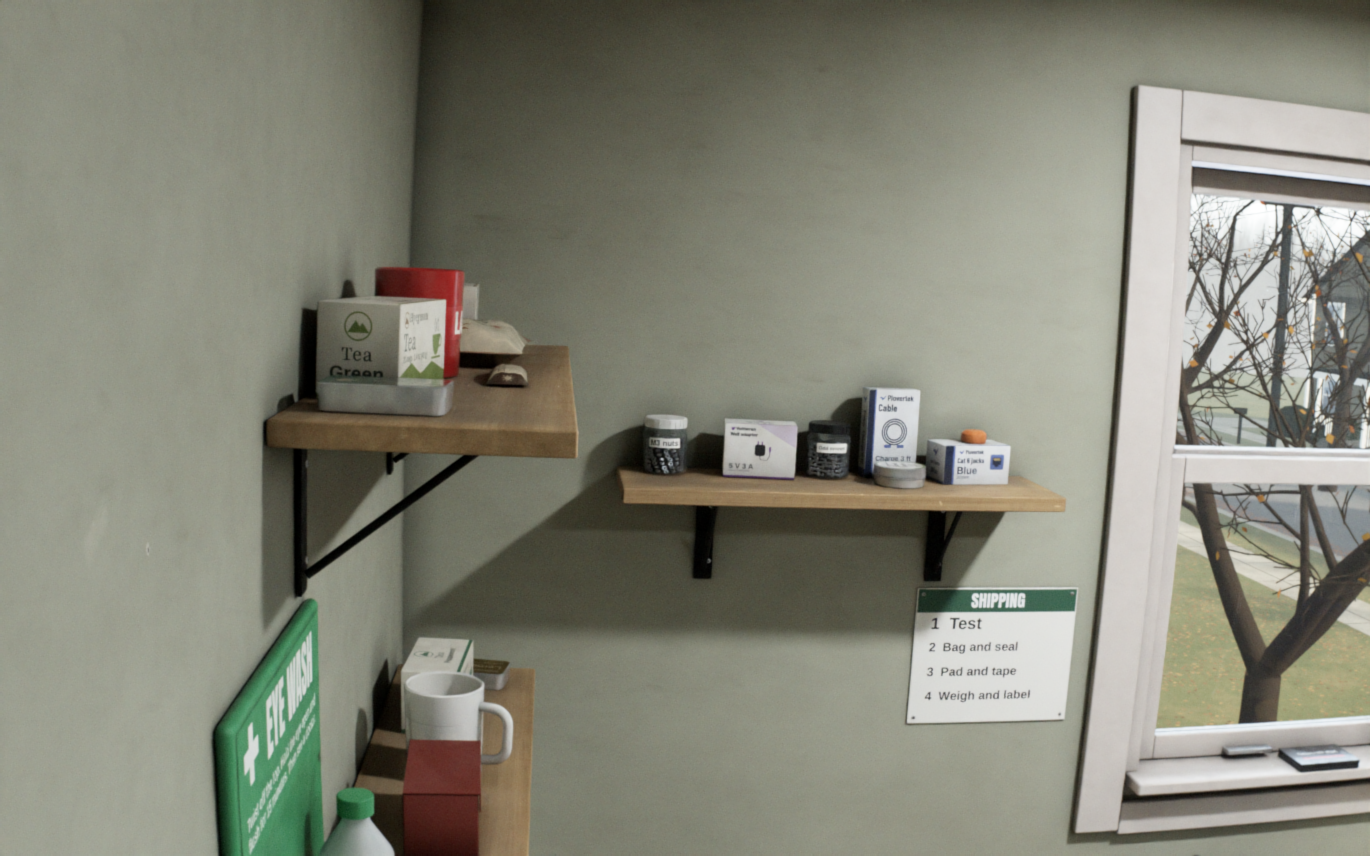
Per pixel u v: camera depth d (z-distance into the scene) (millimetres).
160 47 574
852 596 1803
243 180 759
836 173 1744
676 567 1768
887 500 1619
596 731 1776
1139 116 1773
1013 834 1871
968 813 1858
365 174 1254
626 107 1701
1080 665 1857
